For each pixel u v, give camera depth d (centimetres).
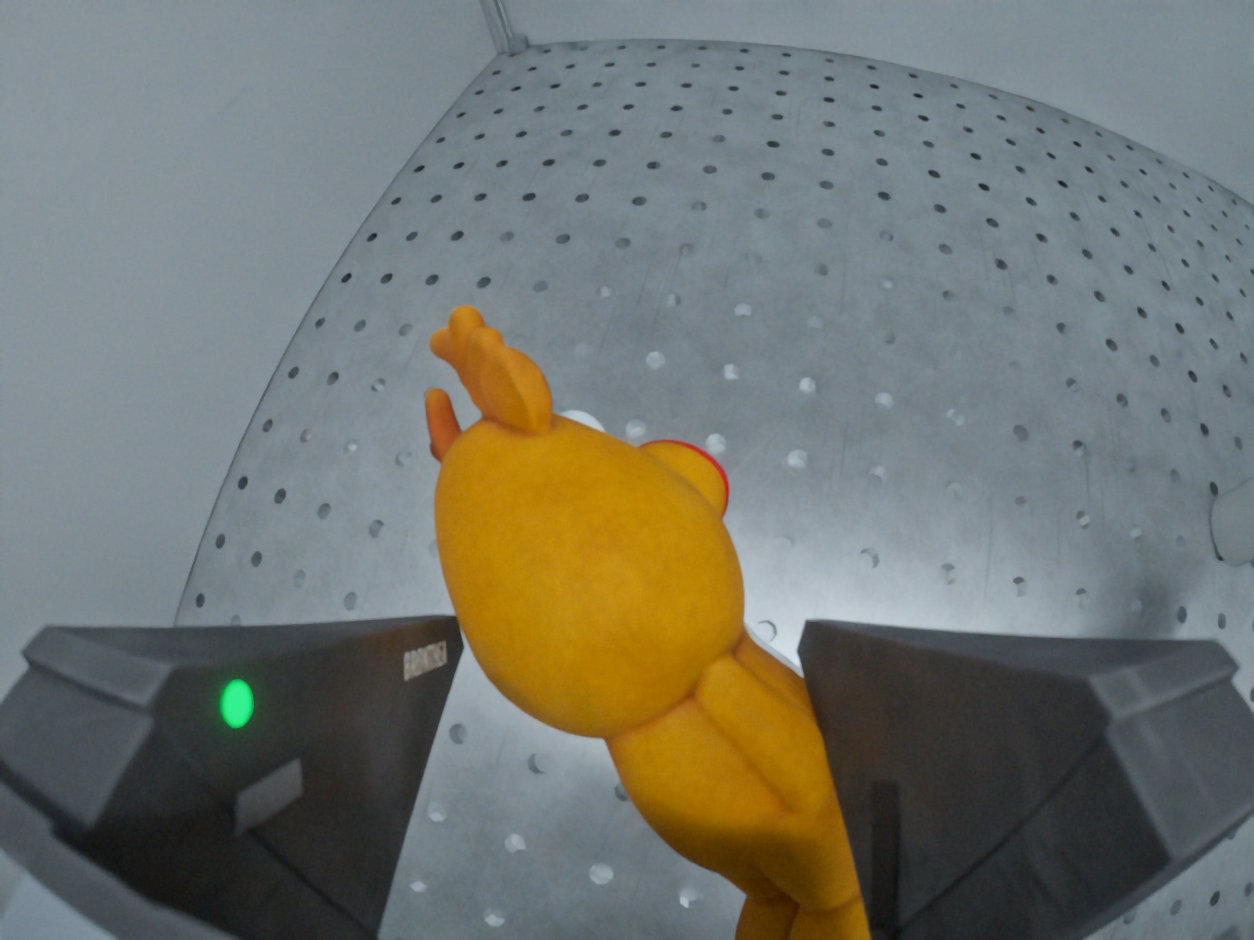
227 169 30.6
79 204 20.1
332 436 37.7
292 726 5.4
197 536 35.9
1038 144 40.1
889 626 9.4
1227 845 15.1
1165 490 26.1
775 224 39.0
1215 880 14.4
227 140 29.5
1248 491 20.5
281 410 39.7
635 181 43.1
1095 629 24.3
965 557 27.7
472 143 49.7
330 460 36.9
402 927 23.8
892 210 38.2
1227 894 13.3
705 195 41.2
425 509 34.1
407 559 33.0
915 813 6.0
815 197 39.7
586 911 23.5
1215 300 30.3
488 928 23.5
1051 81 39.6
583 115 48.7
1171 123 34.0
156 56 20.6
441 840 26.0
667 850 24.4
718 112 45.9
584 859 24.8
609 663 9.9
